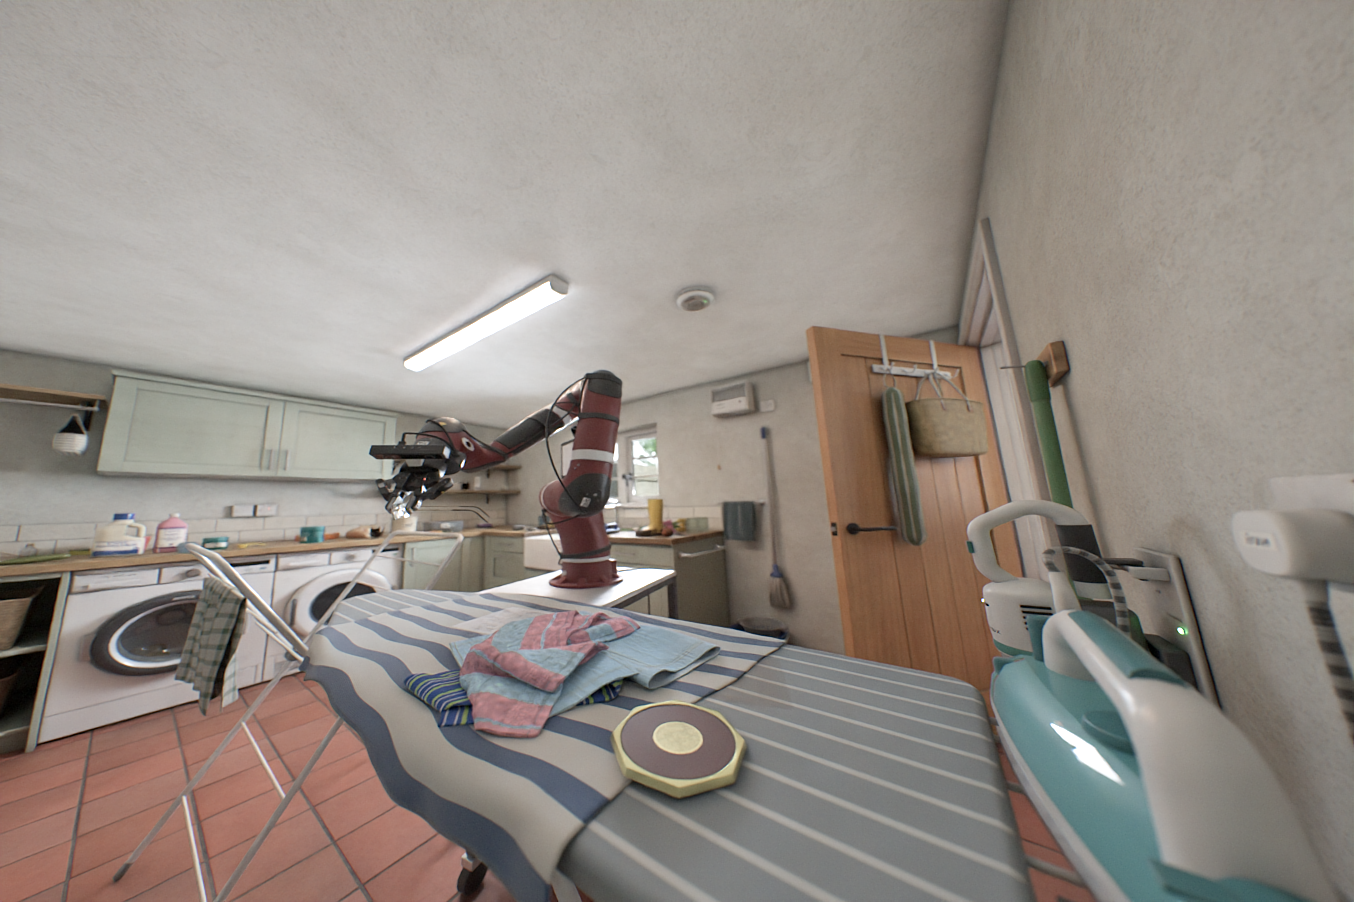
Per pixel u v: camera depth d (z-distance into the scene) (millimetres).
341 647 531
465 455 840
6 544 1713
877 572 1297
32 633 1610
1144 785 167
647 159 878
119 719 1570
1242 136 266
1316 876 132
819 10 618
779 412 2236
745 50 671
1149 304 395
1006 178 769
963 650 1344
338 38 639
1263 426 288
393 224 1058
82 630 1529
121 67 673
